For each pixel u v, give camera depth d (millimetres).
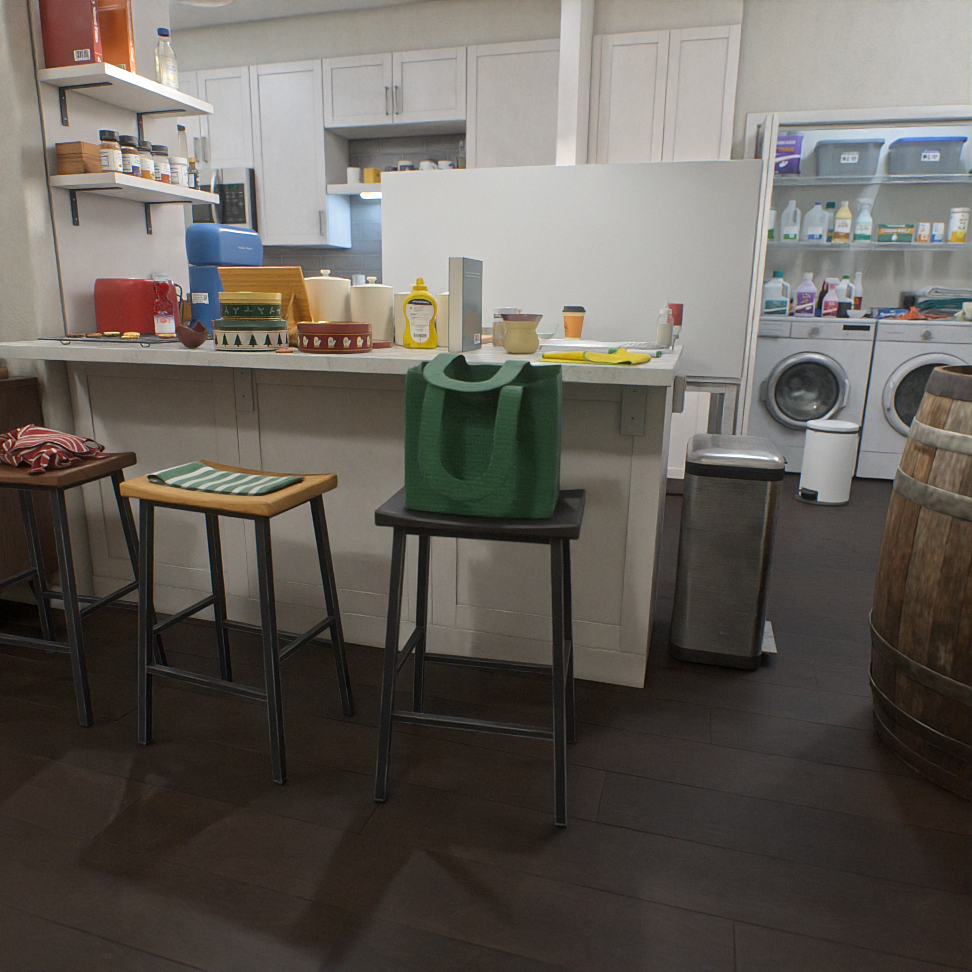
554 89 3984
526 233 2557
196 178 2530
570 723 1750
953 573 1496
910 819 1516
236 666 2119
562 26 3550
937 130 4599
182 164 2449
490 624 2127
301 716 1870
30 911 1253
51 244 2246
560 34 3562
